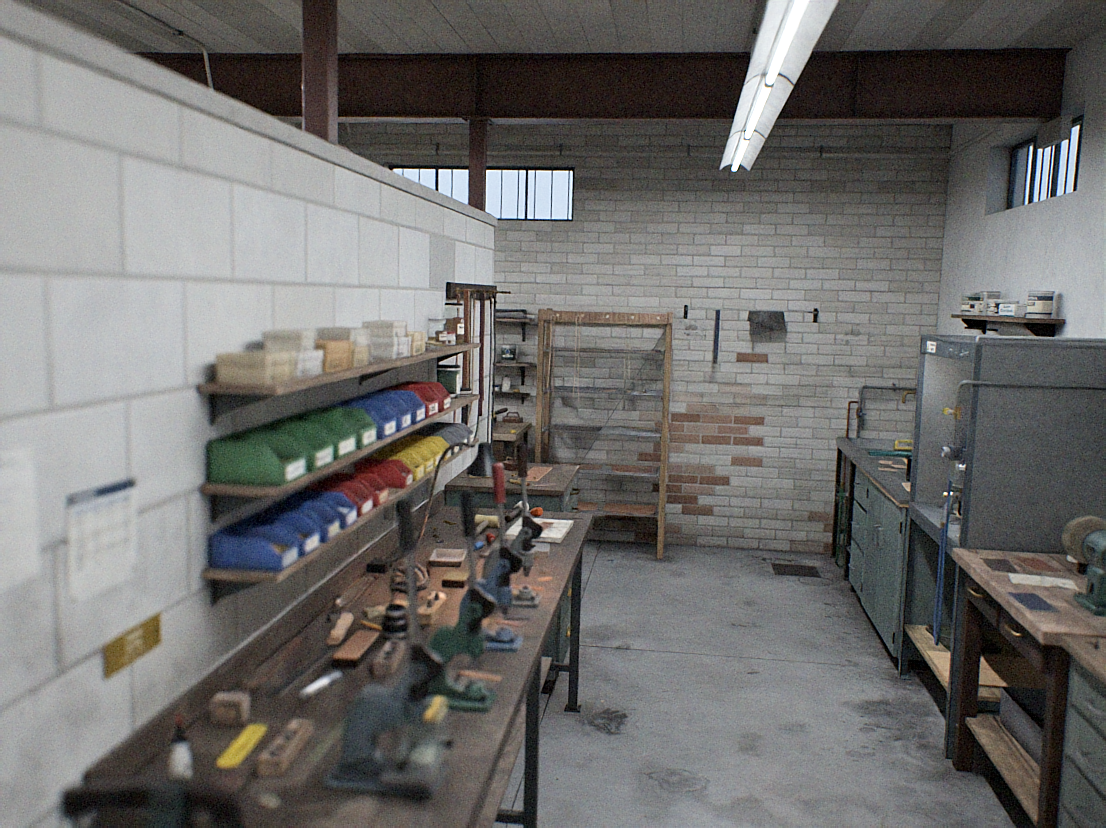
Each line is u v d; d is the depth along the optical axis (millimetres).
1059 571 3580
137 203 1883
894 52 4834
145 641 1971
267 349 2355
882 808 3593
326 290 2890
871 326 6993
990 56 4846
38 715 1657
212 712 2140
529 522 2999
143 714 1982
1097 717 2631
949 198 6767
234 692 2310
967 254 6278
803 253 6996
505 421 7275
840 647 5244
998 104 4865
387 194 3439
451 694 2279
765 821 3476
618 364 7251
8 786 1591
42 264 1614
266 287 2474
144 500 1948
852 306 6993
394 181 3471
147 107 1905
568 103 5126
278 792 1860
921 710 4466
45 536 1650
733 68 5003
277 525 2314
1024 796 3262
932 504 4712
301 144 2627
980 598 3610
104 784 1305
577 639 4306
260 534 2294
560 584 3234
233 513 2343
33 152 1583
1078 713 2751
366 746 1896
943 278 6824
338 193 2956
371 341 3102
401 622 2680
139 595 1947
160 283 1976
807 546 7223
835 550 7101
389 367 2934
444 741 1900
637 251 7143
